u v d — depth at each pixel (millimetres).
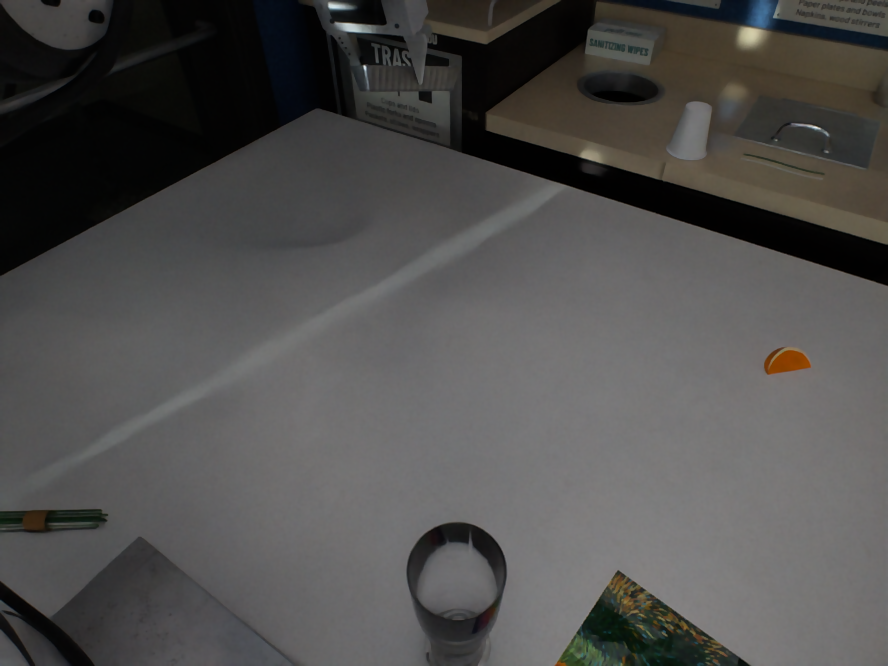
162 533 687
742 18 1470
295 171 1281
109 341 912
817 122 1270
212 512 706
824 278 1014
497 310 959
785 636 604
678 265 1041
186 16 1358
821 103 1350
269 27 1471
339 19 699
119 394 837
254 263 1050
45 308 967
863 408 813
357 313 955
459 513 704
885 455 759
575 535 683
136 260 1058
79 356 890
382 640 603
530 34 1375
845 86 1418
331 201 1194
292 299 981
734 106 1340
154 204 1190
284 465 752
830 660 588
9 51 213
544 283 1007
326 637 605
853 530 686
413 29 696
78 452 767
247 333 924
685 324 934
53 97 246
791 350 859
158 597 620
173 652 582
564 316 948
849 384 844
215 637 591
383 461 756
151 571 639
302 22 1551
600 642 601
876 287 996
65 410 816
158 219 1151
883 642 599
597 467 748
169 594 622
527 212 1163
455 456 761
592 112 1320
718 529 688
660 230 1117
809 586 640
